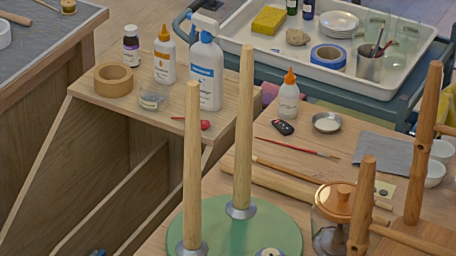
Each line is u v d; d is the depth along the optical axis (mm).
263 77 2774
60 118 2697
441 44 2911
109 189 3053
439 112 2710
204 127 2565
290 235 2208
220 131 2555
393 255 2149
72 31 2760
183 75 2764
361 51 2726
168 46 2658
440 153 2459
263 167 2439
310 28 2969
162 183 3034
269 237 2202
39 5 2875
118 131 2997
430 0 4736
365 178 1760
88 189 2938
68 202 2857
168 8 4649
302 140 2527
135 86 2718
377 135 2532
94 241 2755
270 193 2358
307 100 3181
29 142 2884
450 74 2957
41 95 2868
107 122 2922
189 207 2080
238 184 2216
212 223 2238
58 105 2963
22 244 2704
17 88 2589
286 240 2195
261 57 2802
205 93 2599
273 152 2486
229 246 2178
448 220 2286
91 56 2929
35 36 2736
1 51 2671
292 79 2544
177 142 2971
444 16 4615
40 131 2918
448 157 2401
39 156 2674
